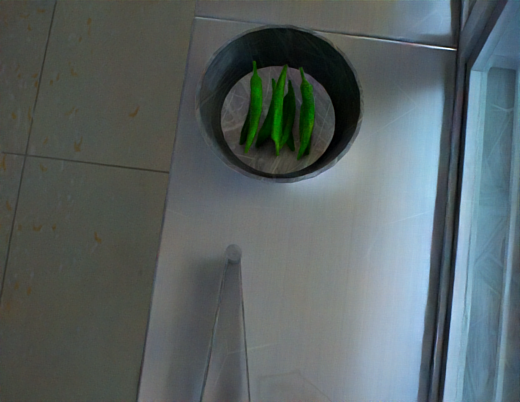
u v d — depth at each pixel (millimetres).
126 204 1665
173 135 1693
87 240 1650
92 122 1696
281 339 808
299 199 834
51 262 1641
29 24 1735
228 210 831
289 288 817
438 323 802
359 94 809
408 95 857
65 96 1706
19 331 1614
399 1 876
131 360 1607
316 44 826
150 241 1652
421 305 816
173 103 1706
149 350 804
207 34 866
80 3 1745
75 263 1641
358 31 869
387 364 805
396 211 834
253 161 837
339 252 825
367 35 869
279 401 797
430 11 875
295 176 827
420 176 841
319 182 838
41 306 1624
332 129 844
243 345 806
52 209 1661
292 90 834
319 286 818
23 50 1723
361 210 833
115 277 1637
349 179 839
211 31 867
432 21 873
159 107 1704
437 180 840
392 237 829
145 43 1730
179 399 796
